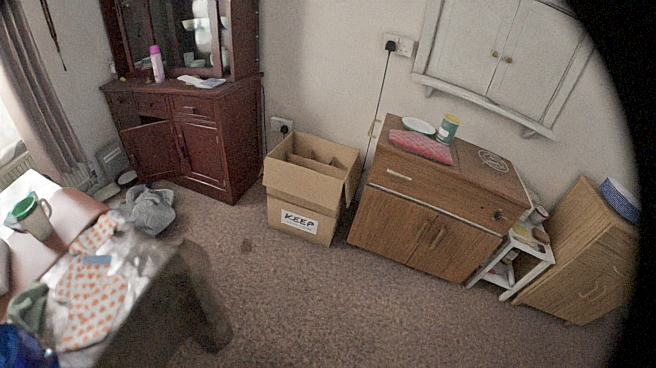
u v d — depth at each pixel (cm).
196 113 124.7
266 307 120.5
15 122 91.4
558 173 85.1
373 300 123.1
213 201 170.9
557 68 59.1
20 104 85.7
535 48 60.2
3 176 96.8
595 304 74.7
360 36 98.5
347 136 142.5
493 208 83.2
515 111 82.5
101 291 44.6
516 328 103.9
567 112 66.5
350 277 132.8
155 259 51.3
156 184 183.6
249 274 133.1
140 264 50.4
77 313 40.5
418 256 120.0
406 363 99.2
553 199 94.3
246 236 150.7
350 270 135.9
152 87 121.3
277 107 149.8
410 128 100.7
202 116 124.0
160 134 142.5
